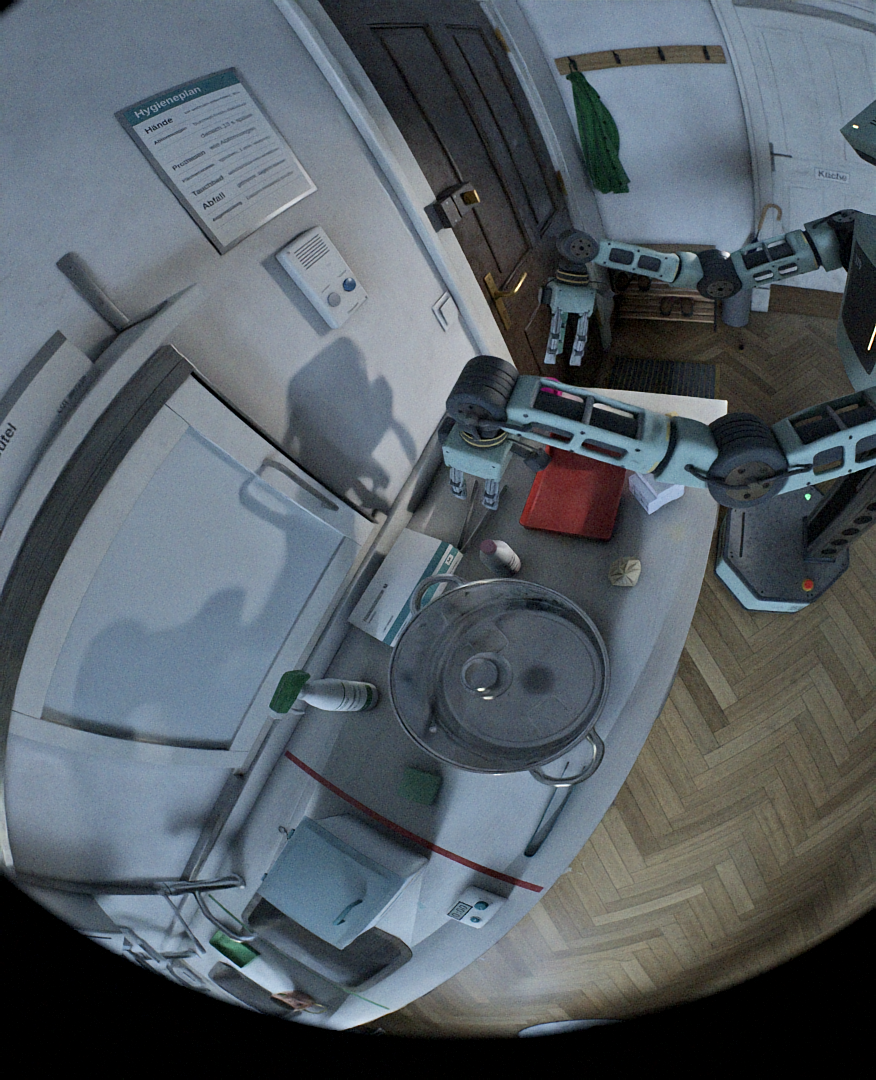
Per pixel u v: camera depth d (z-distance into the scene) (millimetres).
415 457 935
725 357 1922
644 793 876
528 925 534
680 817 748
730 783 766
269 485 598
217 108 365
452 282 911
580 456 855
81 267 309
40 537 289
